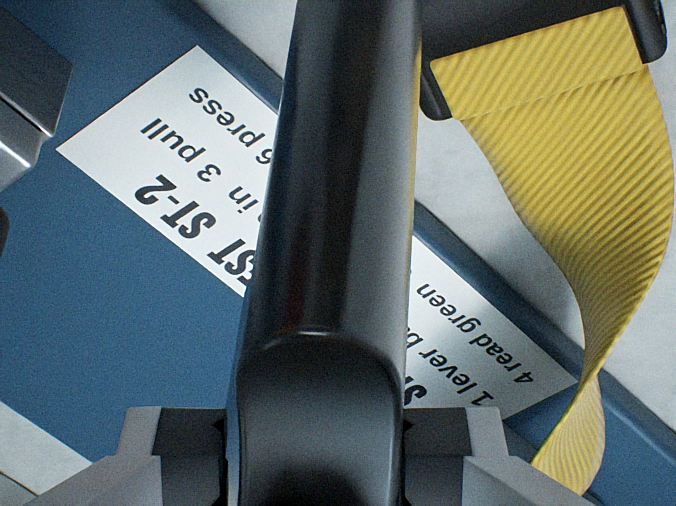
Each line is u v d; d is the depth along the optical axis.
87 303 0.430
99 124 0.385
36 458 0.498
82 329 0.437
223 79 0.374
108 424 0.465
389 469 0.215
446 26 0.357
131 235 0.411
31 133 0.349
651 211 0.387
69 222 0.409
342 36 0.253
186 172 0.395
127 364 0.446
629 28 0.357
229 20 0.378
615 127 0.383
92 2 0.361
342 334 0.201
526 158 0.397
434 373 0.441
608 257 0.398
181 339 0.438
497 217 0.417
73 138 0.389
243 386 0.207
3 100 0.348
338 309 0.204
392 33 0.257
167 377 0.449
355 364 0.203
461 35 0.359
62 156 0.394
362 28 0.255
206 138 0.387
